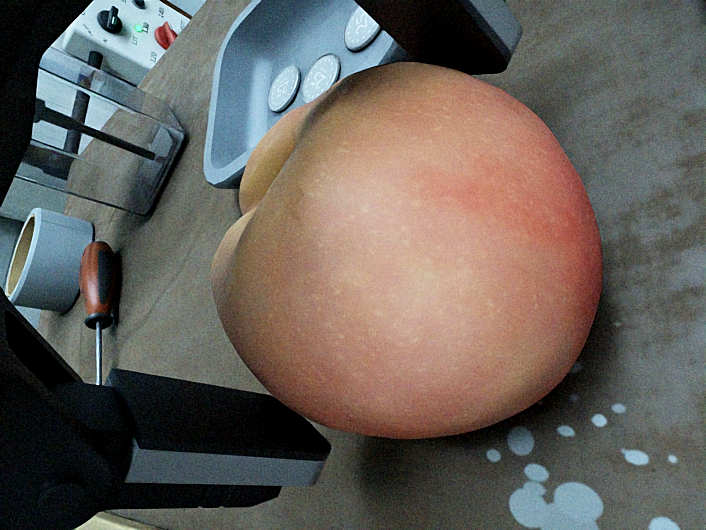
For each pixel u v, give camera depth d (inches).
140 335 12.14
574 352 3.18
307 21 9.26
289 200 2.74
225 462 2.89
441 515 4.98
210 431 2.94
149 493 2.82
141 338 12.05
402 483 5.42
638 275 4.17
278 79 9.53
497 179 2.72
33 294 16.42
